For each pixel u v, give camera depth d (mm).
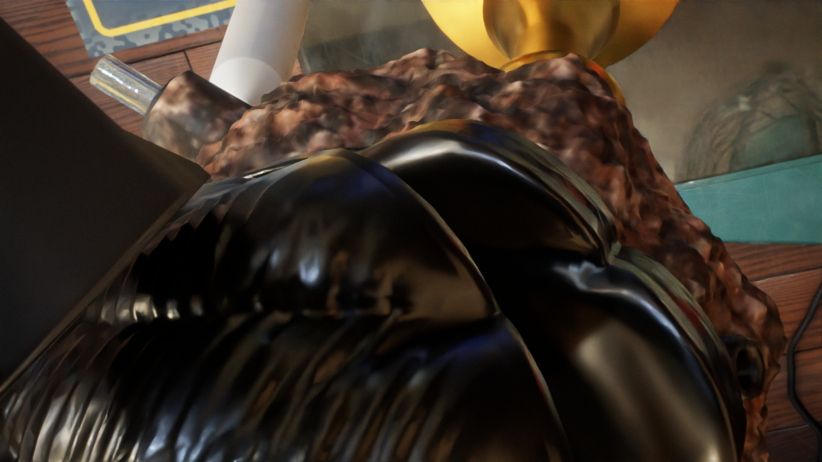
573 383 173
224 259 143
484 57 528
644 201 195
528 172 164
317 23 547
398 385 135
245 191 147
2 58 76
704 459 165
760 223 1261
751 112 553
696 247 198
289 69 252
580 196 168
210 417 135
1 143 73
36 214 73
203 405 135
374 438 132
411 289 141
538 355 173
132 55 1273
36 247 73
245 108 212
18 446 145
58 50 1275
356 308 141
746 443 197
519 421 135
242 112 211
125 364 140
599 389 172
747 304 201
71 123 76
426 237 144
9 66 75
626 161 197
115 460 136
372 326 140
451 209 170
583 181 175
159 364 138
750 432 198
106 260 74
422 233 144
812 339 1369
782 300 1351
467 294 144
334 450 132
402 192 146
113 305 149
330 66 555
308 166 150
